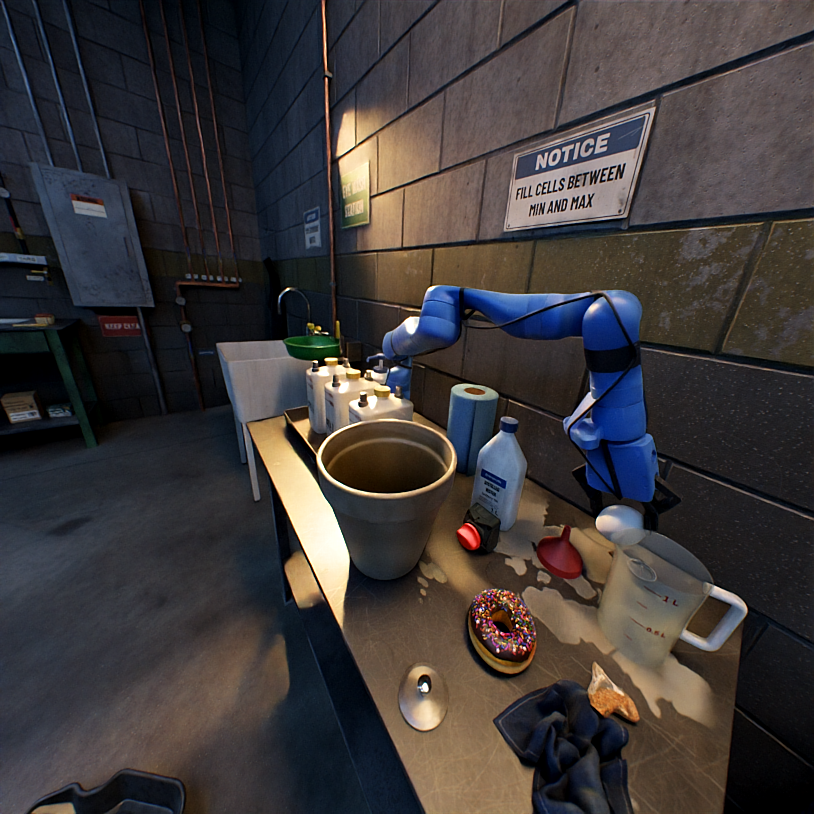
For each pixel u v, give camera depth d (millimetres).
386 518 406
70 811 733
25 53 1847
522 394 821
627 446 441
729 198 465
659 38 498
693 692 401
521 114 700
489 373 902
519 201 732
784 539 477
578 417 465
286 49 1692
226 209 2630
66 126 2020
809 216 412
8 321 1971
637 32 518
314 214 1742
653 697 392
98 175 2168
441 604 486
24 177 1974
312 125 1584
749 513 503
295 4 1517
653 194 536
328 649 951
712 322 503
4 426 1995
